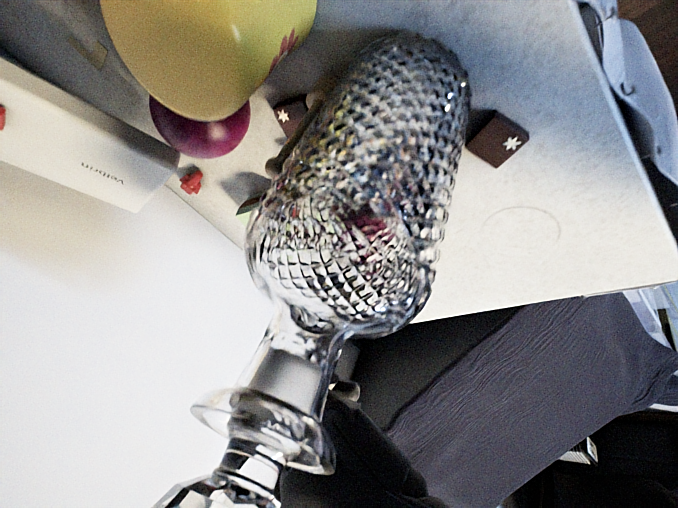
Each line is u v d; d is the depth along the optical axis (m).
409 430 0.485
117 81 0.353
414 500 0.168
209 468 0.422
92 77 0.360
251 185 0.399
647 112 0.313
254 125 0.338
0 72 0.246
